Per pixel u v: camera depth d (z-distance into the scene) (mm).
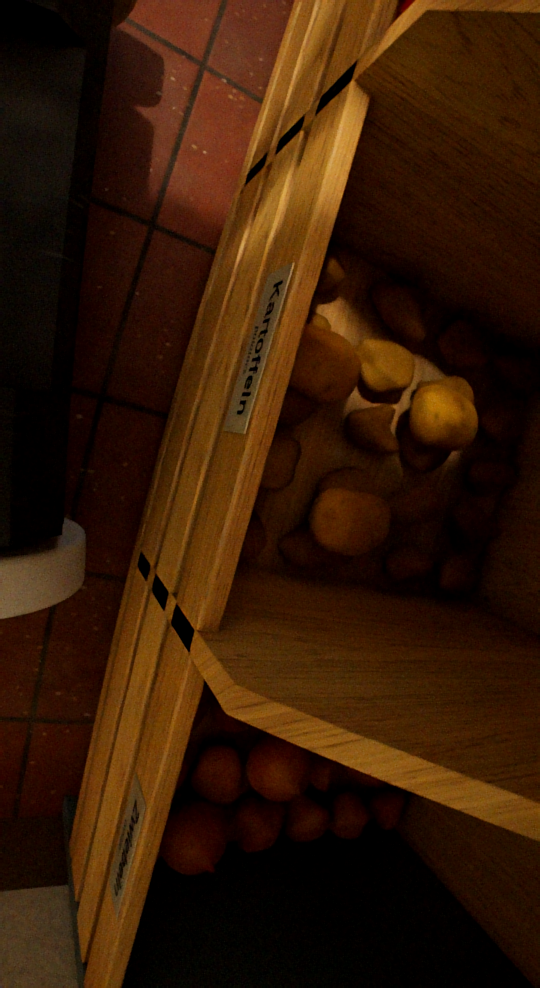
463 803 203
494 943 521
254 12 487
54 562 366
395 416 563
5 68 265
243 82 501
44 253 301
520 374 577
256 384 287
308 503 534
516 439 606
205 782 493
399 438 572
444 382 531
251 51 497
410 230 414
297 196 299
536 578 599
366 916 524
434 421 480
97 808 433
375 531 467
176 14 455
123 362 517
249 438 284
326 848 625
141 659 384
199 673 300
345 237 463
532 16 193
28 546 362
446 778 205
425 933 517
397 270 502
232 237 413
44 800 577
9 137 275
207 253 530
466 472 634
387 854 641
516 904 514
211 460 344
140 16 441
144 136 472
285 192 325
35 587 351
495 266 428
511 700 316
